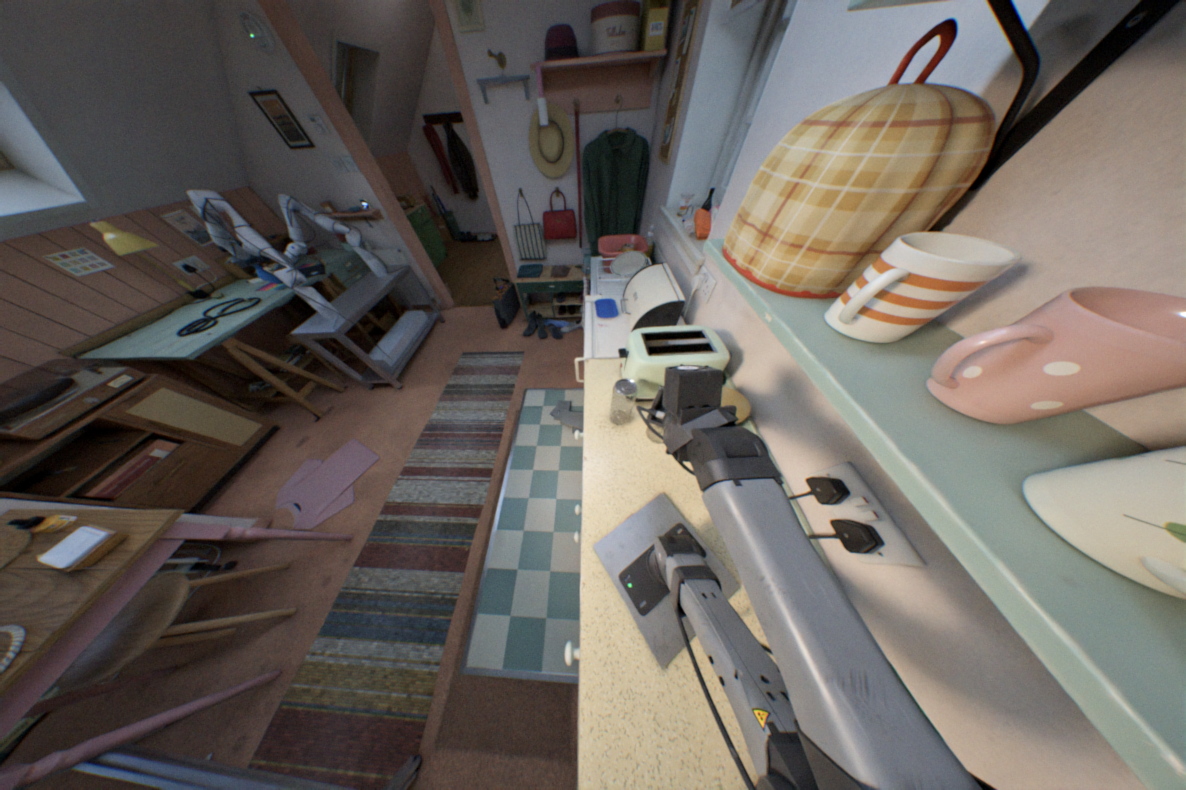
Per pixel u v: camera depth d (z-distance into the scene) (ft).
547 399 6.100
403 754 2.771
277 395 6.763
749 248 1.208
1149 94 0.594
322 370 7.364
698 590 0.961
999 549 0.484
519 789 2.593
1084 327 0.487
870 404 0.721
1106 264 0.644
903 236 0.775
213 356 5.689
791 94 1.643
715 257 1.524
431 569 3.907
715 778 1.059
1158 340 0.430
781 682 0.641
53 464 3.822
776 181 1.052
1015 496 0.543
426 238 11.113
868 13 1.189
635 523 1.695
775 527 0.576
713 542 1.623
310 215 5.552
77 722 3.076
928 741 0.359
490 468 4.977
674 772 1.074
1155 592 0.432
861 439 0.707
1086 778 0.673
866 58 1.199
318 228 7.112
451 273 11.531
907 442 0.638
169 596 2.688
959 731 0.904
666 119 4.209
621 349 2.177
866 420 0.695
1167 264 0.576
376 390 6.668
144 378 4.175
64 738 2.998
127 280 4.633
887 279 0.721
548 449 5.191
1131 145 0.614
